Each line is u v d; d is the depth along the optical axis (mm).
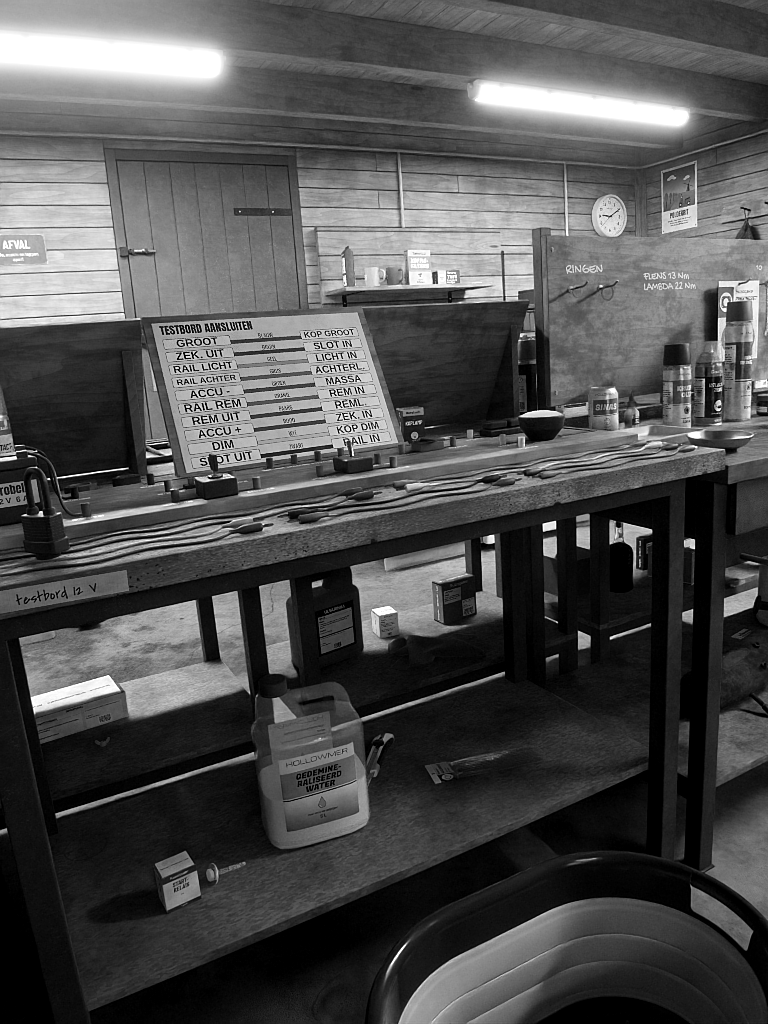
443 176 4004
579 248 1614
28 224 3113
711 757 1414
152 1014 1228
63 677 2644
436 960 1054
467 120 3639
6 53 2206
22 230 3106
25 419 1348
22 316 3160
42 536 812
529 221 4314
